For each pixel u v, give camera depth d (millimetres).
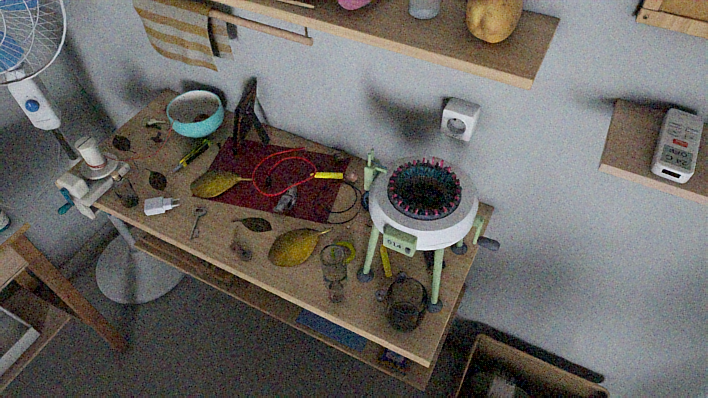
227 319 1768
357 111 1099
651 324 1153
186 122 1286
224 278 1392
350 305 954
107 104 1644
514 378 1545
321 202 1120
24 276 1610
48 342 1710
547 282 1223
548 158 943
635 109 770
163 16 962
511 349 1459
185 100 1277
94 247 1942
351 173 1149
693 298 1029
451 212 808
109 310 1790
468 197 827
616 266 1068
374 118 1089
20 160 1531
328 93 1101
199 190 1137
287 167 1192
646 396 1389
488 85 888
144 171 1185
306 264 1014
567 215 1028
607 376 1409
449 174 849
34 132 1541
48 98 1271
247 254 1030
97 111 1718
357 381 1625
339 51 996
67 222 1785
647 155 704
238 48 1132
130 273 1845
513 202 1075
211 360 1670
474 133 985
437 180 861
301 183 1158
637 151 709
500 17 644
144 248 1492
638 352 1256
